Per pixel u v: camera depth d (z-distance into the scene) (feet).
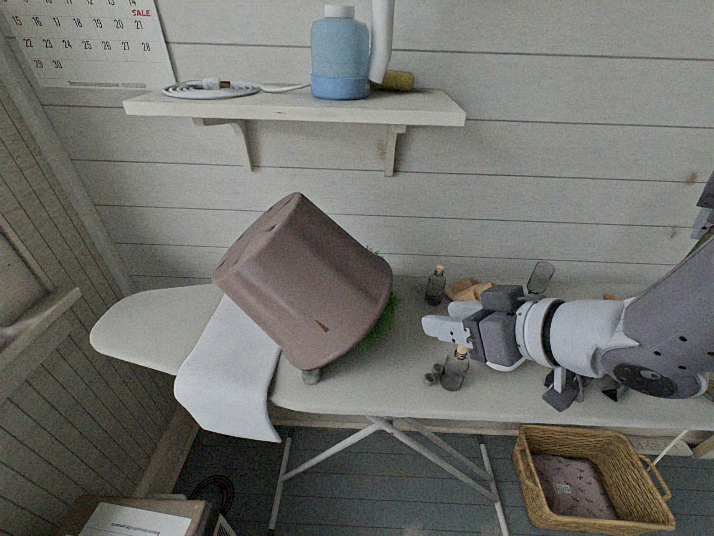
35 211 2.288
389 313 2.072
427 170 2.398
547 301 1.040
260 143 2.318
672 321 0.675
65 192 2.502
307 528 3.702
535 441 4.200
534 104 2.106
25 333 2.054
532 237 2.721
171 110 1.533
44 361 2.397
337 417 4.544
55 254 2.450
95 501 2.332
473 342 1.211
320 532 3.676
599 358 0.889
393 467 4.235
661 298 0.698
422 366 2.010
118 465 3.193
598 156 2.295
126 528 2.213
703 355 0.659
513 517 3.834
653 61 1.943
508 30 1.875
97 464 2.931
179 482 4.037
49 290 2.326
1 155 2.061
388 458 4.321
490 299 1.168
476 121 2.181
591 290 2.643
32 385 2.316
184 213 2.691
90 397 2.825
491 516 3.837
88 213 2.617
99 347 2.069
